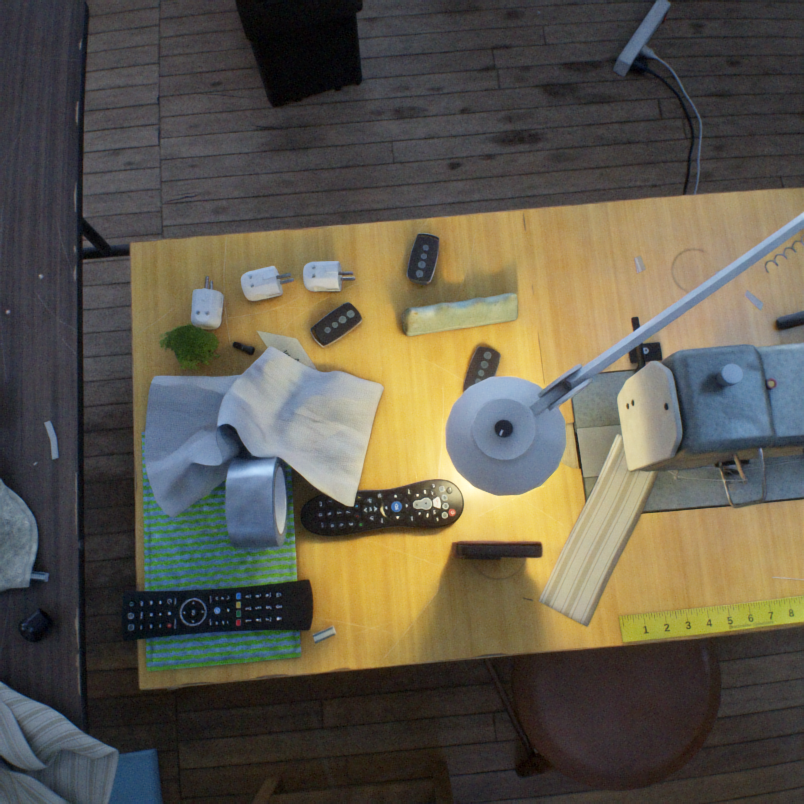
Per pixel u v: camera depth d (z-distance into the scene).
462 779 1.546
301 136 1.826
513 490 0.629
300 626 0.846
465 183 1.802
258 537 0.803
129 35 1.884
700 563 0.885
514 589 0.880
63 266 0.984
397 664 0.864
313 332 0.941
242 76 1.858
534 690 1.140
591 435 0.914
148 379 0.929
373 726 1.567
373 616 0.874
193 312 0.913
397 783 1.545
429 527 0.874
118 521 1.649
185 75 1.859
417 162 1.813
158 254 0.961
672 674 1.139
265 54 1.646
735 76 1.859
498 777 1.547
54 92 1.035
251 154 1.817
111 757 0.856
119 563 1.631
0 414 0.946
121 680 1.585
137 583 0.882
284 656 0.861
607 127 1.830
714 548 0.889
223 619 0.847
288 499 0.895
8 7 1.065
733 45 1.877
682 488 0.901
